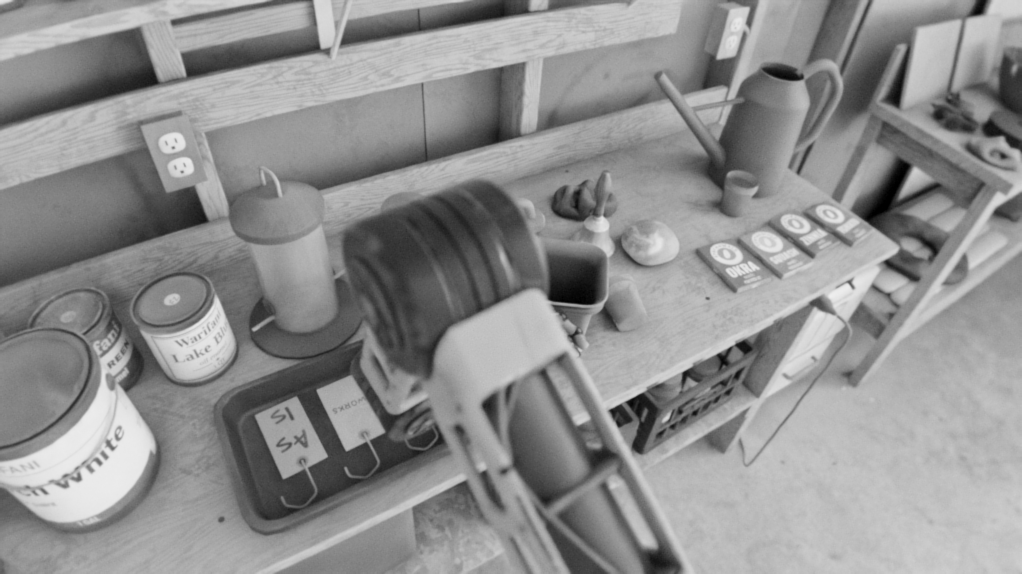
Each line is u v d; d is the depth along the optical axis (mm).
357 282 345
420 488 722
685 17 1300
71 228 893
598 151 1271
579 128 1196
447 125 1160
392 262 298
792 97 1062
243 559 645
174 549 645
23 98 739
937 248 1969
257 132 967
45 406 555
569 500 317
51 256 902
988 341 2135
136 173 898
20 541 628
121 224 937
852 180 1711
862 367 1895
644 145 1326
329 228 1033
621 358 885
